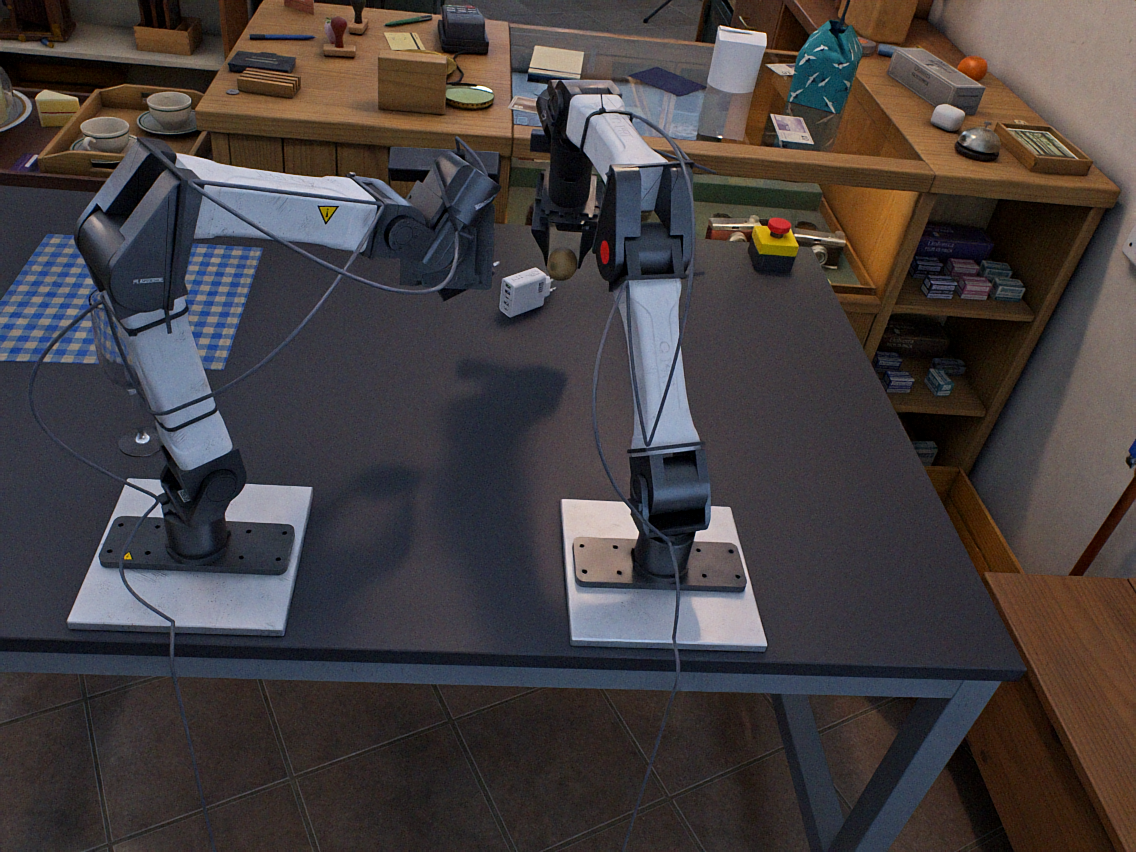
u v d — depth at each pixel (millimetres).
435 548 1136
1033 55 2186
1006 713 1617
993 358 2191
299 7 2116
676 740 1866
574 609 1070
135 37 3088
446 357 1432
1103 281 1906
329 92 1783
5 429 1212
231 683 1857
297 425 1278
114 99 2139
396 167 1075
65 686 1813
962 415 2310
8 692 1790
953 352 2368
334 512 1163
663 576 1097
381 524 1156
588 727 1867
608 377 1437
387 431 1288
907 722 1242
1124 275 1846
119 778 1686
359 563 1105
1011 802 1589
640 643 1049
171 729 1768
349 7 2173
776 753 1868
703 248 1781
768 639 1084
